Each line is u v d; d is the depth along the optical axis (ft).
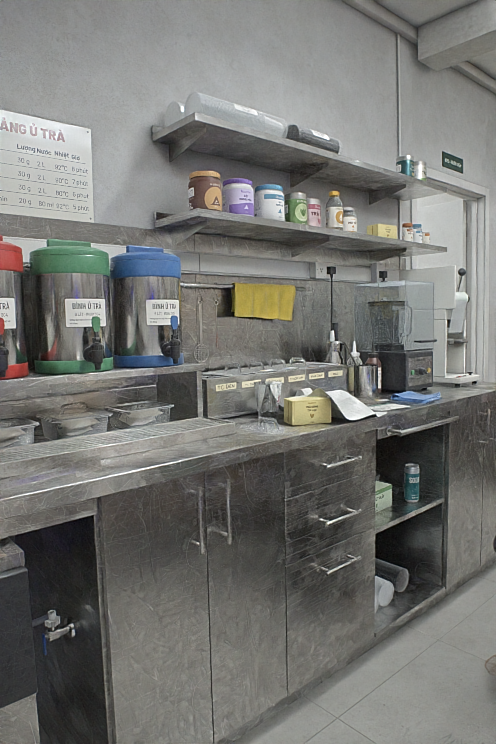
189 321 6.592
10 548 3.282
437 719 5.230
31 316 5.326
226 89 6.802
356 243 7.797
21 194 5.189
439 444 7.144
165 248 6.312
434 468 7.225
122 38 5.817
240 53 6.920
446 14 8.912
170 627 4.251
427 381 7.817
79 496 3.553
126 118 5.908
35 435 5.125
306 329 7.986
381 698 5.571
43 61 5.269
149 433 4.664
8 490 3.389
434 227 12.352
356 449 5.734
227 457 4.383
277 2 7.302
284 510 5.066
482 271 11.720
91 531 3.896
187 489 4.296
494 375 12.312
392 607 6.739
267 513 4.903
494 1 8.291
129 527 3.963
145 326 5.067
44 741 5.038
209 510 4.455
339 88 8.244
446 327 8.246
